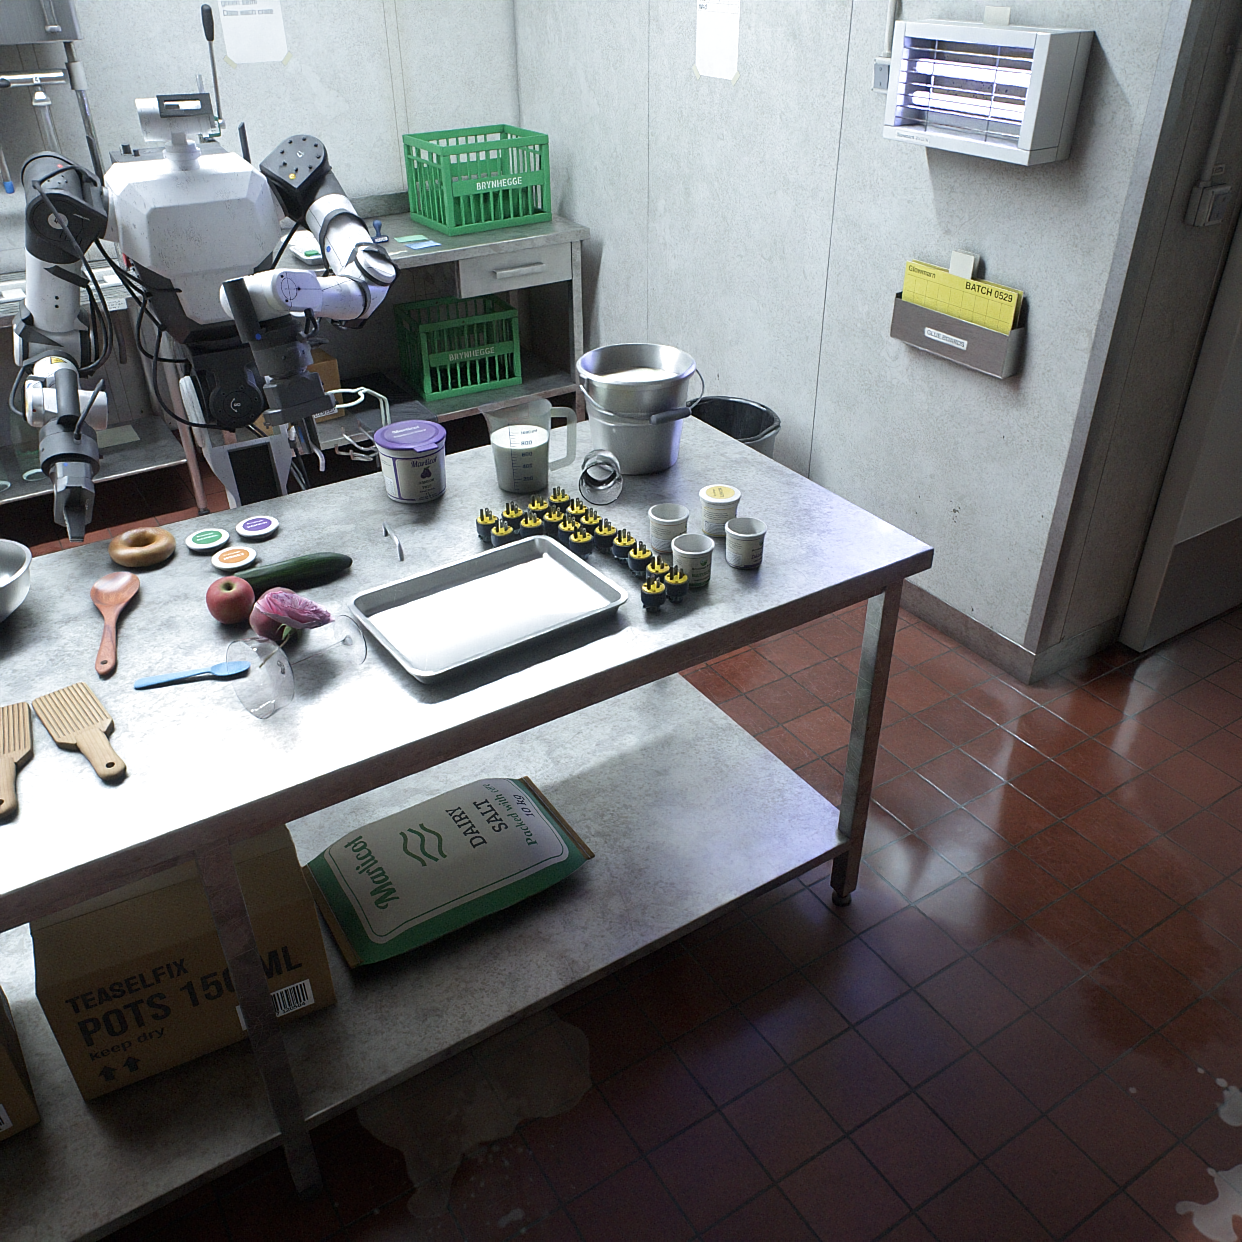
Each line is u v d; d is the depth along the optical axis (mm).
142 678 1505
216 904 1384
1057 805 2533
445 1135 1854
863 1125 1863
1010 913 2259
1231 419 2708
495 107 4275
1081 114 2323
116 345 3925
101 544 1847
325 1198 1764
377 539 1853
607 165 3913
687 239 3638
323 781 1343
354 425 3982
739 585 1715
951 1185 1774
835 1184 1777
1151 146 2212
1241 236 2465
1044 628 2841
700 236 3573
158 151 2035
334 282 1845
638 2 3487
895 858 2394
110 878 1242
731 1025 2035
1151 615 2963
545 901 2033
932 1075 1943
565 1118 1879
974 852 2407
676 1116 1880
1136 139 2237
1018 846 2422
